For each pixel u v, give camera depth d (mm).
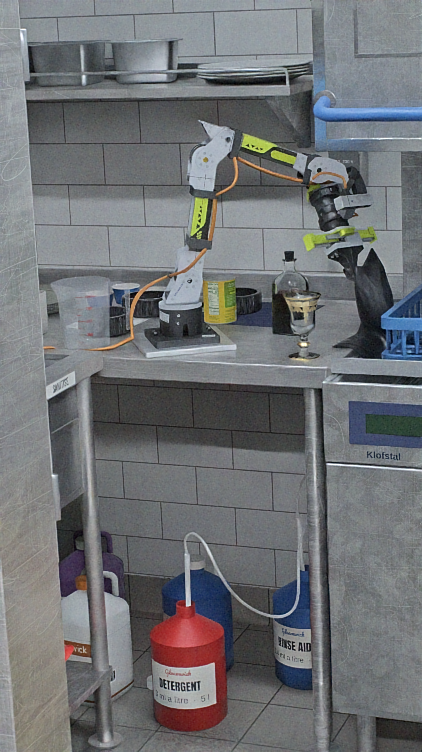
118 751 3580
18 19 1444
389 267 3880
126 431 4251
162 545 4297
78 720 3738
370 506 3250
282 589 3863
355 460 3237
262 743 3587
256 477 4147
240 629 4211
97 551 3502
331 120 3005
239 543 4212
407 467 3212
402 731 3613
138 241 4103
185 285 3468
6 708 1500
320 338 3531
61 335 3677
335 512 3281
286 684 3855
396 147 3041
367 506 3252
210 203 3435
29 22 4063
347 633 3339
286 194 3929
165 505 4263
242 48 3878
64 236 4175
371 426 3204
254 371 3307
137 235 4100
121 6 3963
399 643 3302
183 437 4194
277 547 4174
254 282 3999
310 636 3796
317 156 3459
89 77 3817
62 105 4086
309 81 3652
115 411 4248
